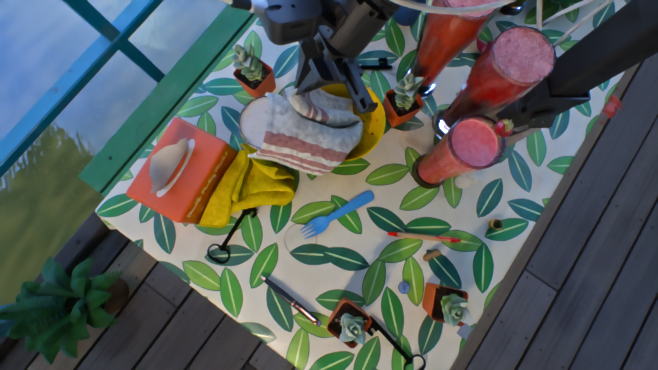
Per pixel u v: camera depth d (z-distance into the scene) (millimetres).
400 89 503
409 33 627
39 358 1190
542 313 1250
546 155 588
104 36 812
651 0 289
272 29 235
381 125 532
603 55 343
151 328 1217
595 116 603
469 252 556
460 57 620
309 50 329
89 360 1194
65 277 1002
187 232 553
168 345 1208
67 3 695
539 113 465
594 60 355
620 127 1387
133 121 897
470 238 560
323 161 469
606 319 1252
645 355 1229
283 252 551
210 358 1201
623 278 1280
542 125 502
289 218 560
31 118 795
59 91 808
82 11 730
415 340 530
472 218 566
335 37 286
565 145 592
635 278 1281
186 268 543
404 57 618
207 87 600
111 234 1273
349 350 525
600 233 1309
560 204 1332
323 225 553
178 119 510
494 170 582
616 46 327
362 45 296
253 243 552
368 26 273
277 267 546
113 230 1276
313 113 438
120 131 891
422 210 567
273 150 418
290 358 521
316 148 452
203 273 542
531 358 1221
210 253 548
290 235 556
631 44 314
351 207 556
